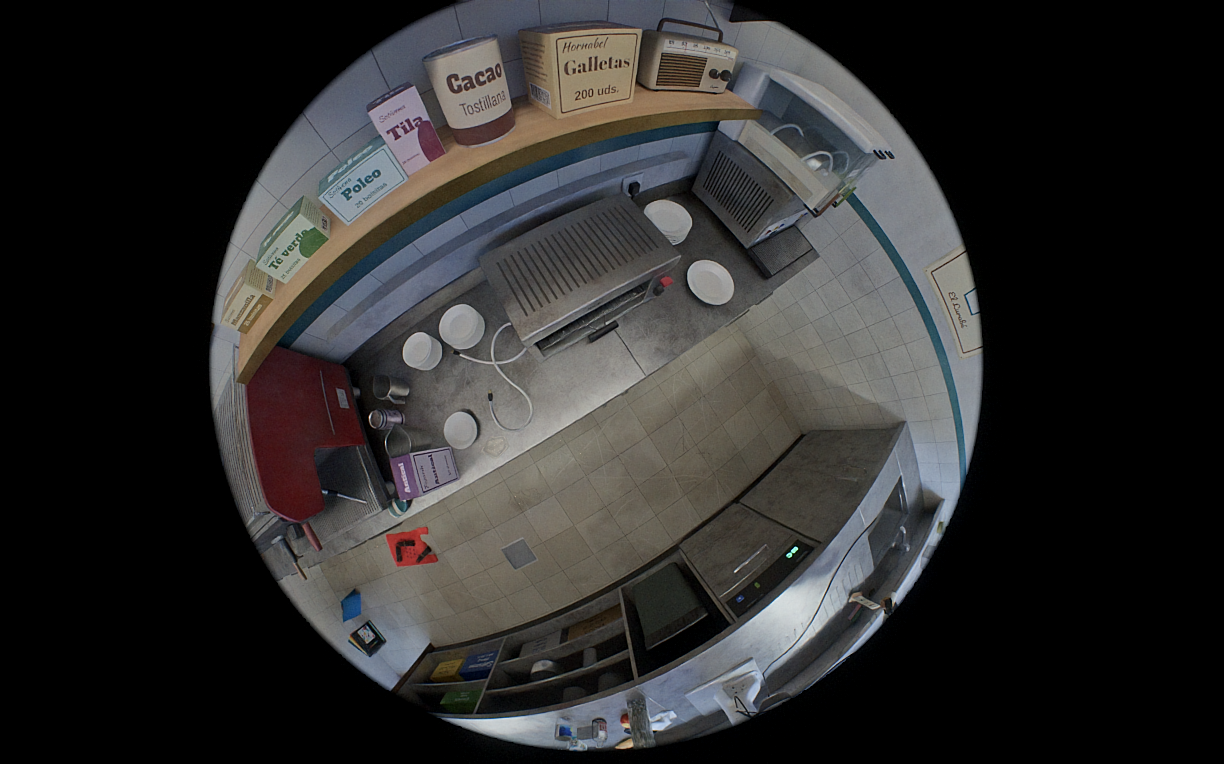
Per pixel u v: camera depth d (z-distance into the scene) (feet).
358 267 1.516
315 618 2.292
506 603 4.205
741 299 2.728
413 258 1.852
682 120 1.166
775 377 5.426
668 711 1.435
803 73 1.358
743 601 2.263
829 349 3.655
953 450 1.487
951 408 1.534
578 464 5.026
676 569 3.889
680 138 2.163
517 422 2.340
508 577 4.376
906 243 1.632
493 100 0.786
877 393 2.941
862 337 2.908
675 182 2.824
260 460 0.766
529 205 2.035
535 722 1.349
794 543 2.599
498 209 1.975
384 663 3.026
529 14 0.615
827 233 2.688
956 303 1.187
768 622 1.831
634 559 4.579
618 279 1.859
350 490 1.737
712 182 2.598
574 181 2.123
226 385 0.827
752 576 2.584
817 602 1.848
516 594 4.281
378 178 0.808
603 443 5.140
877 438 2.898
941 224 1.015
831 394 3.995
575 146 1.074
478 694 2.090
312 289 0.800
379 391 2.127
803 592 1.911
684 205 3.037
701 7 0.691
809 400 4.655
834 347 3.532
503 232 2.060
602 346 2.538
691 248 2.863
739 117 1.266
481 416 2.339
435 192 0.895
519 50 0.837
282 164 0.506
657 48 0.860
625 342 2.555
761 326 5.085
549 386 2.429
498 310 2.594
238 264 0.614
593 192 2.198
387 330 2.293
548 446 5.089
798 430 5.294
